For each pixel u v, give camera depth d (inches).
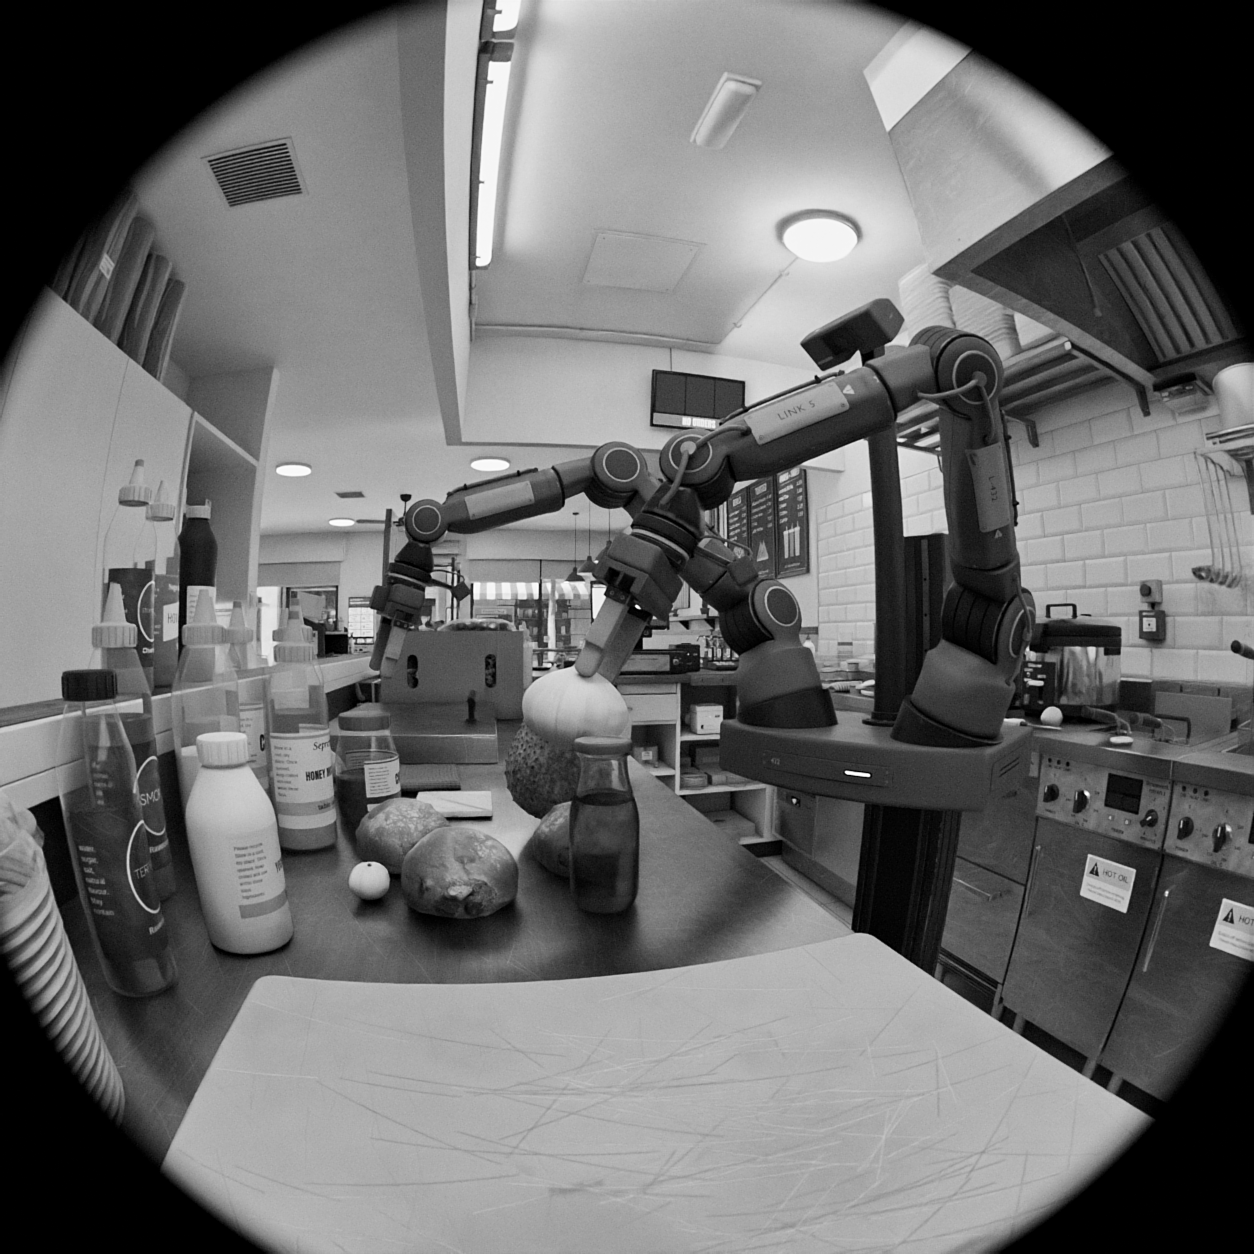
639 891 20.72
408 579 34.37
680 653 113.75
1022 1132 6.20
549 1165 7.03
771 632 38.66
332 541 329.08
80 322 40.07
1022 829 50.95
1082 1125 5.74
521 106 48.68
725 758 39.59
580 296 98.92
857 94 43.14
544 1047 10.41
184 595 27.81
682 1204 6.18
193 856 13.27
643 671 112.33
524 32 36.09
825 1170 6.60
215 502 109.45
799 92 44.75
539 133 54.20
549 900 19.78
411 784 33.43
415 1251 4.76
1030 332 53.08
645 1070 9.74
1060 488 71.89
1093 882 40.81
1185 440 48.19
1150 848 34.67
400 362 121.43
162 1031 8.84
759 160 59.06
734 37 36.96
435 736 41.55
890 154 53.02
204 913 13.36
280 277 77.51
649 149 58.21
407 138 31.51
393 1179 6.17
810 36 35.08
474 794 32.26
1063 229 44.74
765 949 16.08
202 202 51.11
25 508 38.25
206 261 65.73
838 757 31.58
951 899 60.44
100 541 55.24
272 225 62.55
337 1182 5.78
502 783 36.71
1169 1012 28.44
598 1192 6.46
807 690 37.55
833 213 69.00
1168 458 51.67
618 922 18.19
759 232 76.61
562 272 90.14
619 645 25.13
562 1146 7.52
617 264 87.45
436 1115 7.95
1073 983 40.37
